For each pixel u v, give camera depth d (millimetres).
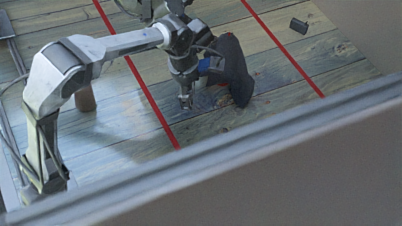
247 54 1586
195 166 308
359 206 504
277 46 1620
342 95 356
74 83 902
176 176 303
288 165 348
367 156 406
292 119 340
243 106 1436
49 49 907
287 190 383
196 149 316
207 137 1367
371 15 1541
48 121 938
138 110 1406
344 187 439
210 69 1173
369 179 454
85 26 1604
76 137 1332
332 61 1596
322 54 1613
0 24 1531
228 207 354
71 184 1213
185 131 1373
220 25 1662
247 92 1423
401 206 579
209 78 1425
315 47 1631
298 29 1660
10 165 1264
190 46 1116
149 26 1215
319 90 1512
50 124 957
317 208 449
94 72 923
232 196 343
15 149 1270
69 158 1289
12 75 1449
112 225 293
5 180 1240
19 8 1628
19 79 1001
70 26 1597
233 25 1667
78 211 283
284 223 438
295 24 1655
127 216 293
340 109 348
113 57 965
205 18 1678
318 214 464
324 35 1671
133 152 1316
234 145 326
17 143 1306
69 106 1395
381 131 379
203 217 347
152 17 1207
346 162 395
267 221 414
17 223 280
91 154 1302
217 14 1696
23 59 1492
